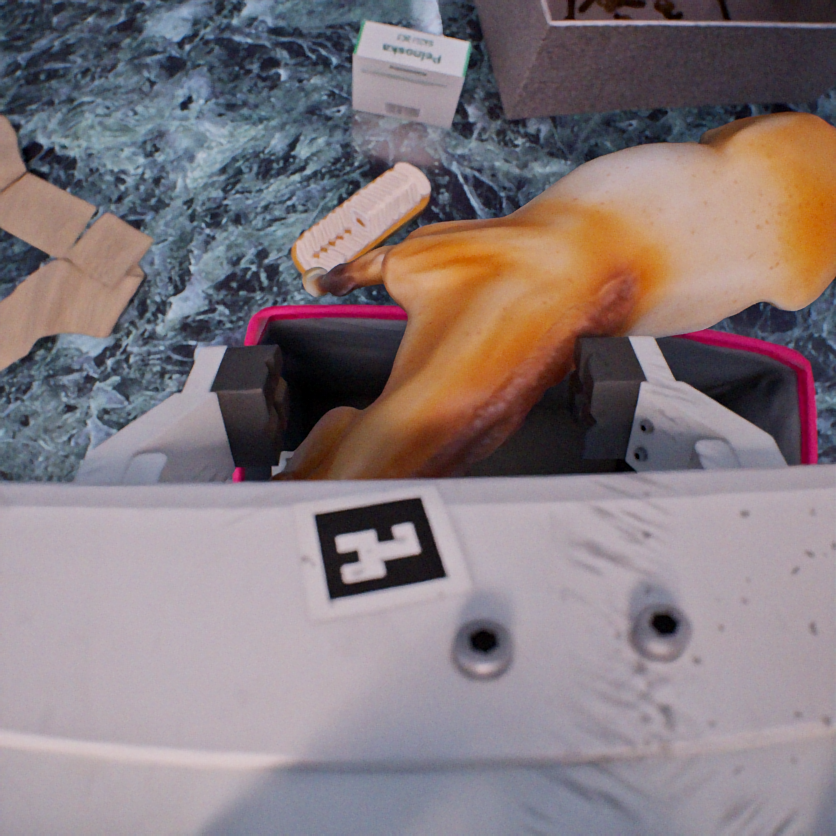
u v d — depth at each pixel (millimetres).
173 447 112
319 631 70
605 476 87
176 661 67
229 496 85
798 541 76
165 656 67
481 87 618
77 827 54
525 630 69
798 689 61
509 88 587
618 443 126
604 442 126
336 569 75
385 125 606
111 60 590
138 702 63
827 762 57
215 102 594
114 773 59
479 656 64
